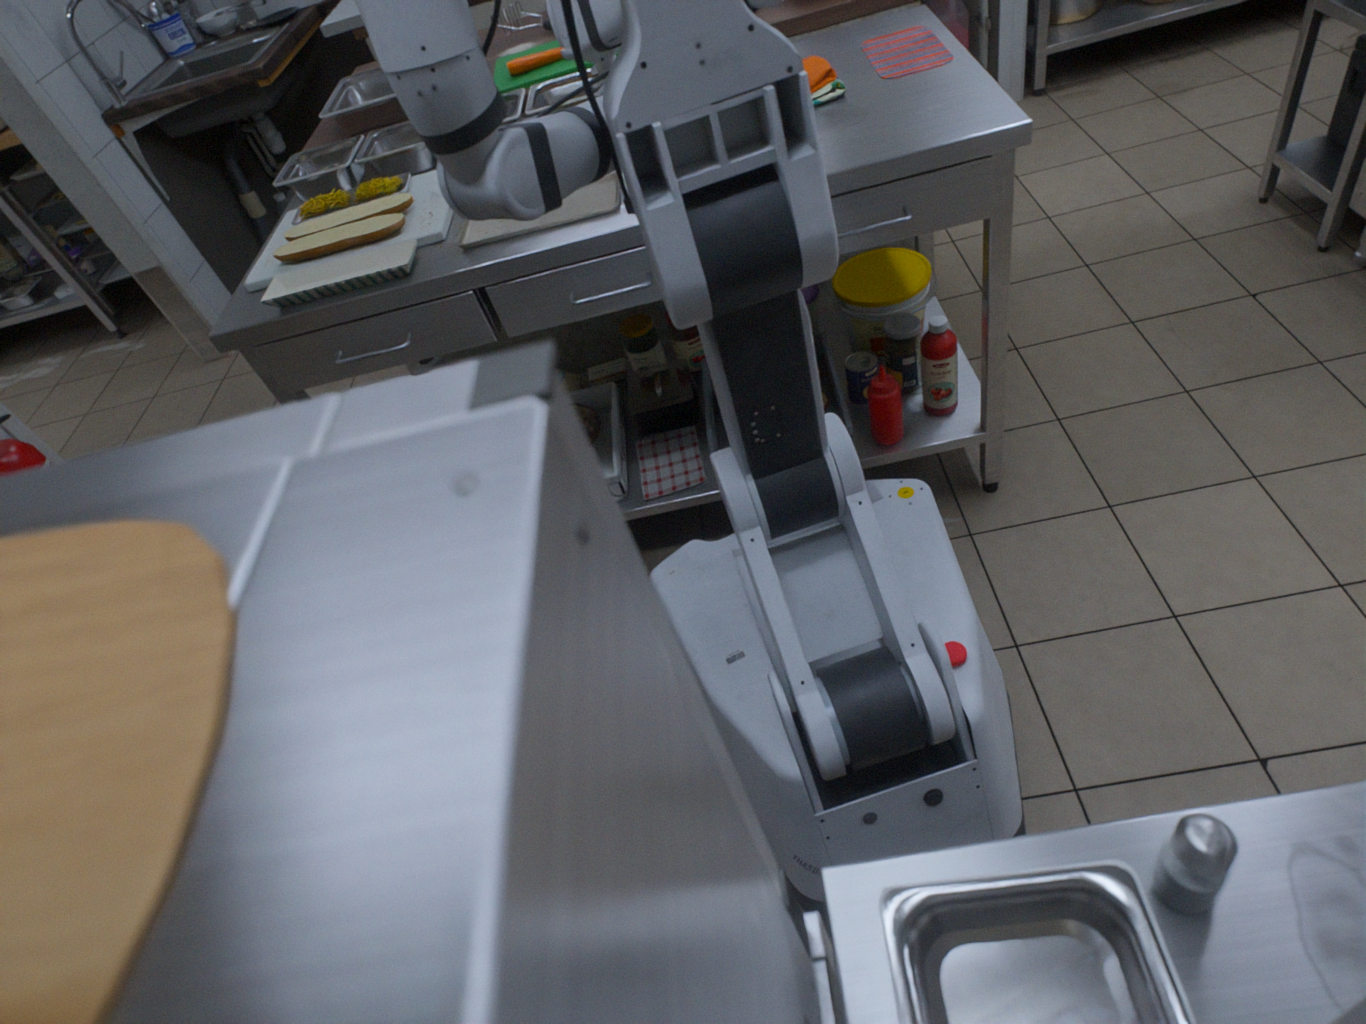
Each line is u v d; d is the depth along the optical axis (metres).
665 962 0.226
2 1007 0.140
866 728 1.142
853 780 1.293
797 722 1.398
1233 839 0.481
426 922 0.136
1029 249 2.564
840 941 0.571
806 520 1.219
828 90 1.509
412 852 0.145
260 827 0.156
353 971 0.133
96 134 2.895
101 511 0.244
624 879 0.206
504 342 2.302
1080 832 0.582
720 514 2.107
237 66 2.916
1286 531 1.693
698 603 1.443
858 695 1.153
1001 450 1.844
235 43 3.267
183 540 0.217
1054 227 2.612
